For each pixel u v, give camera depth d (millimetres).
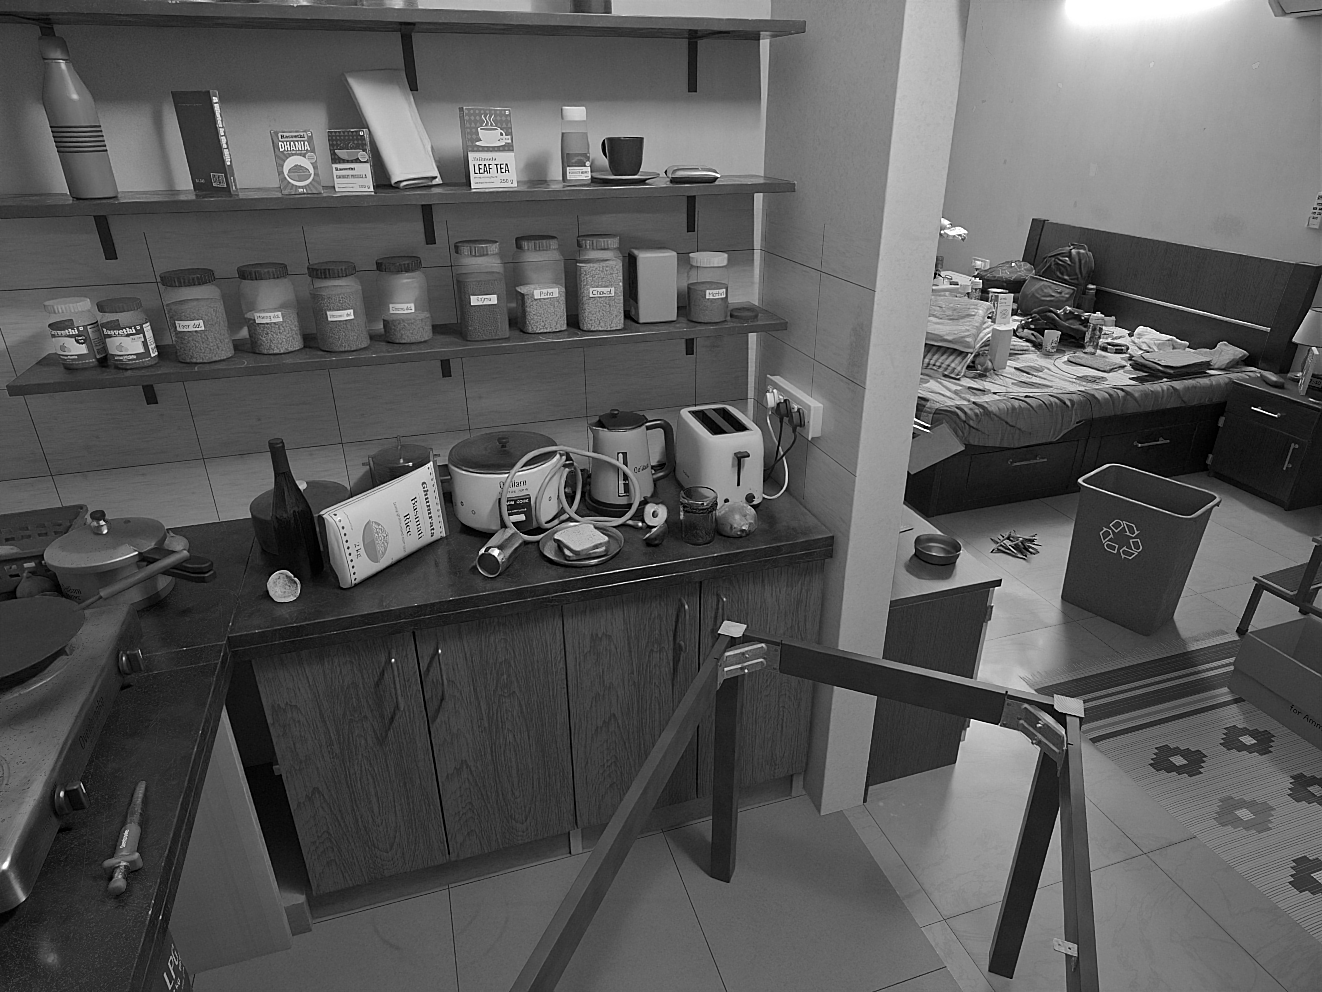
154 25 1507
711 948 1848
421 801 1839
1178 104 4545
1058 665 2784
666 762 1415
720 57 1867
